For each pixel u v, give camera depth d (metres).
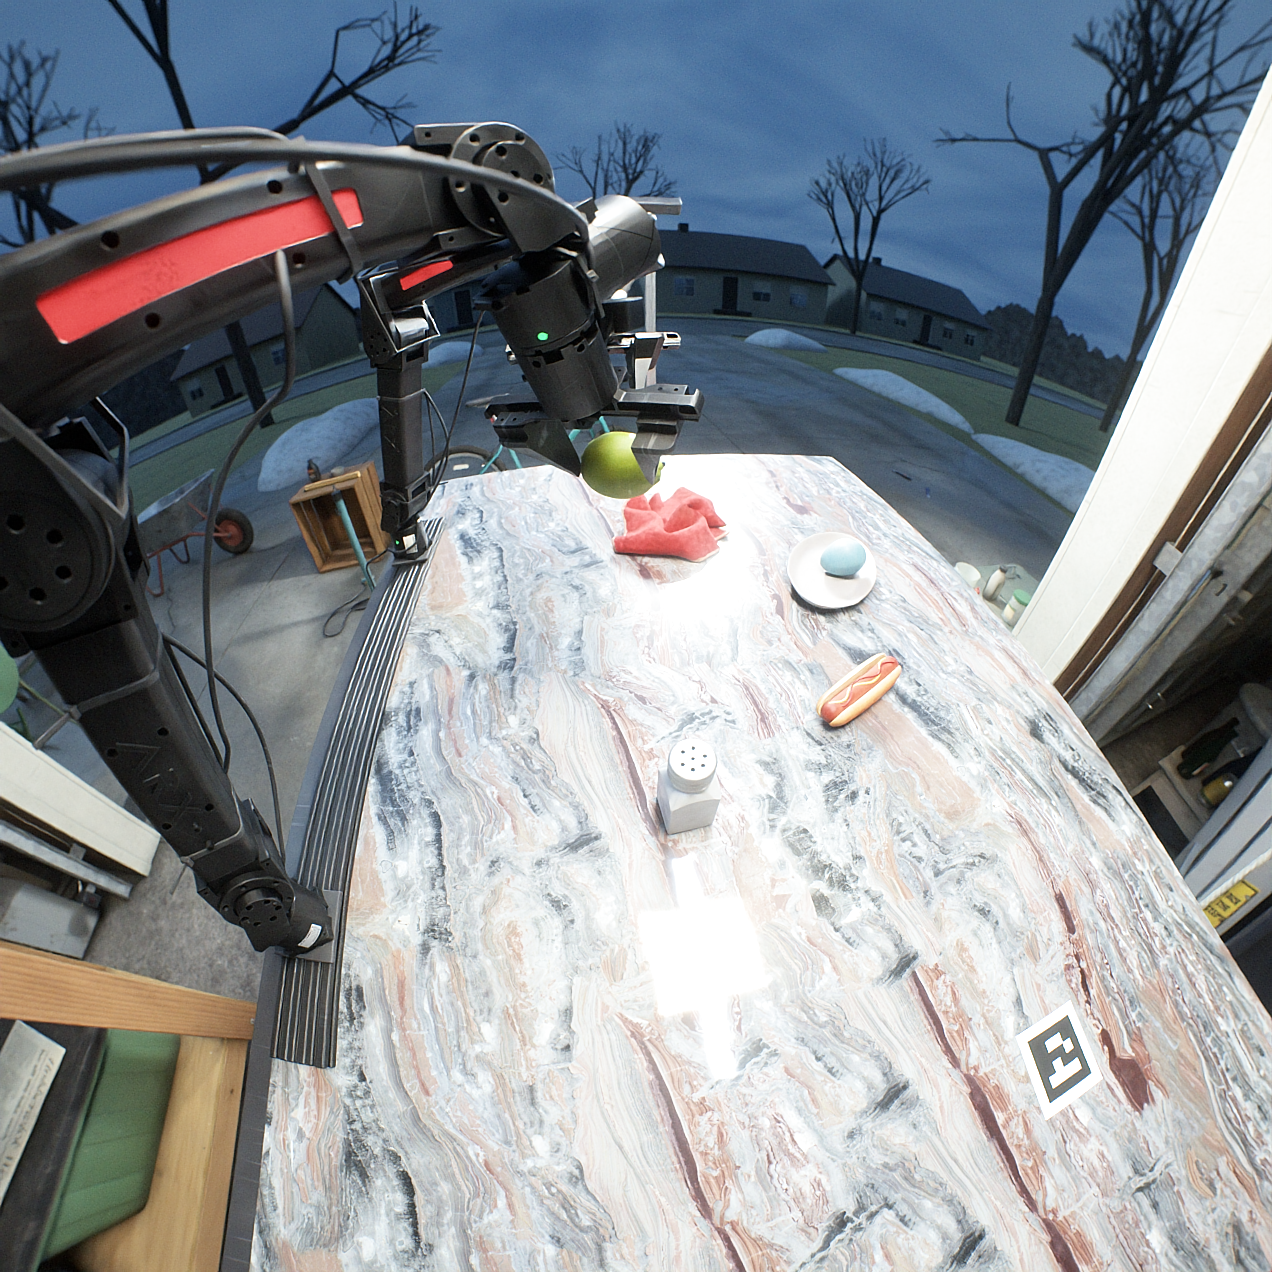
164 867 0.915
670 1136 0.207
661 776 0.376
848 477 0.987
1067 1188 0.118
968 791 0.401
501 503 0.883
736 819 0.407
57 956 0.424
